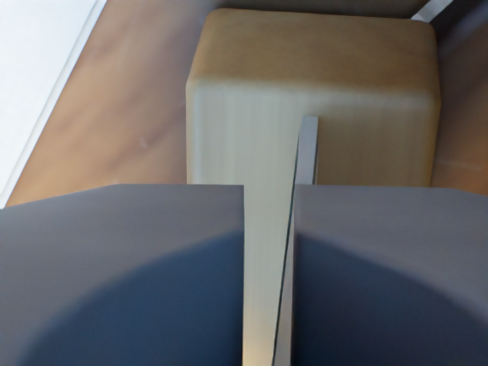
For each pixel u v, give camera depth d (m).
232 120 0.180
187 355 0.069
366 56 0.184
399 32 0.191
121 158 0.220
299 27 0.192
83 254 0.065
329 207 0.084
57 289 0.057
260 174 0.185
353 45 0.187
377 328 0.066
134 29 0.204
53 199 0.087
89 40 0.206
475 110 0.207
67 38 0.204
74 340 0.055
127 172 0.222
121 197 0.089
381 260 0.065
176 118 0.214
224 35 0.189
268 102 0.177
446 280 0.059
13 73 0.209
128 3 0.201
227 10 0.196
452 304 0.058
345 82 0.177
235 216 0.080
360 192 0.093
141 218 0.078
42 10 0.201
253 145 0.182
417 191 0.095
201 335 0.071
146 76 0.209
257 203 0.188
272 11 0.197
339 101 0.176
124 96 0.212
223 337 0.074
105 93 0.212
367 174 0.183
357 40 0.188
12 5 0.201
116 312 0.060
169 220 0.077
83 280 0.059
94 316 0.057
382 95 0.176
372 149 0.180
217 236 0.072
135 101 0.213
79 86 0.212
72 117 0.216
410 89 0.176
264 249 0.194
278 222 0.190
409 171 0.182
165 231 0.073
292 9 0.199
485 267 0.063
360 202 0.087
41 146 0.221
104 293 0.058
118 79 0.210
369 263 0.066
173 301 0.066
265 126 0.180
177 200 0.087
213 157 0.184
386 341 0.065
